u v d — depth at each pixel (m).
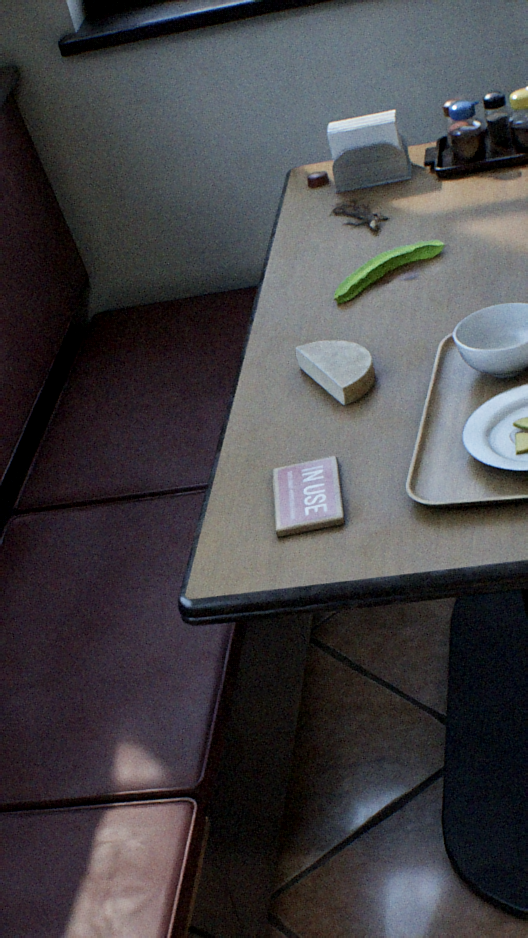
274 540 1.891
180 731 2.112
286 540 1.885
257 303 2.392
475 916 2.324
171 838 1.962
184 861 1.932
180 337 3.019
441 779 2.562
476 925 2.310
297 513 1.903
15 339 2.760
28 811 2.075
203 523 1.958
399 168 2.604
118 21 2.895
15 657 2.336
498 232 2.379
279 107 2.930
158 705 2.166
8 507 2.797
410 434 1.999
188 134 2.986
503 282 2.252
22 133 2.967
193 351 2.978
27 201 2.912
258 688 2.396
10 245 2.793
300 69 2.884
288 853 2.518
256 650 2.411
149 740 2.113
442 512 1.850
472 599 2.861
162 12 2.871
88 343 3.096
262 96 2.923
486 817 2.437
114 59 2.924
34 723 2.209
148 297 3.194
